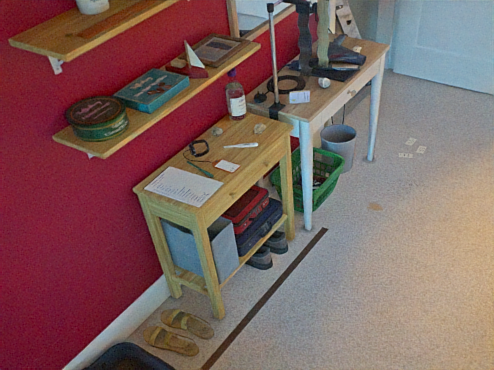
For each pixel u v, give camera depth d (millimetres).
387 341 2340
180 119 2201
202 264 2213
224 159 2172
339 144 2984
